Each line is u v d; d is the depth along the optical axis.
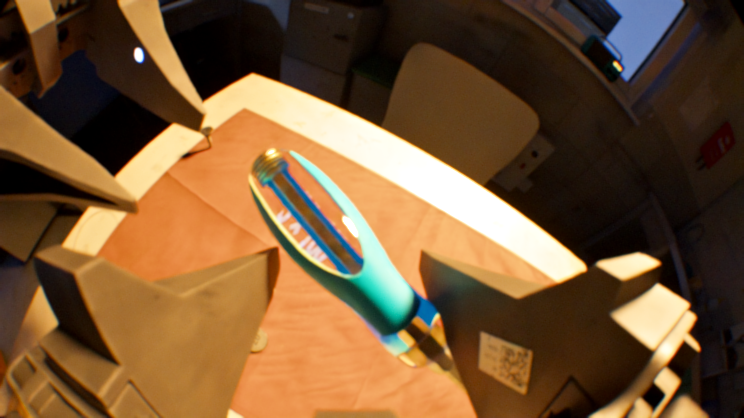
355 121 0.339
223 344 0.050
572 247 1.400
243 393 0.138
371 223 0.254
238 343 0.058
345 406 0.156
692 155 0.421
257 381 0.148
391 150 0.326
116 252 0.149
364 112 1.053
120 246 0.154
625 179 0.843
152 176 0.202
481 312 0.056
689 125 0.363
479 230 0.297
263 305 0.076
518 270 0.282
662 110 0.463
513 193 1.357
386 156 0.317
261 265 0.075
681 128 0.415
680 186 0.571
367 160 0.302
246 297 0.065
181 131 0.244
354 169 0.287
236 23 1.006
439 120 0.670
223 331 0.051
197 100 0.053
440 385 0.183
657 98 0.453
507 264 0.281
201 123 0.058
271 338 0.170
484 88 0.553
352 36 0.778
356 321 0.198
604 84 0.603
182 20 0.668
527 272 0.285
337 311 0.198
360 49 0.895
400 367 0.185
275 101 0.318
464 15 0.753
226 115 0.279
